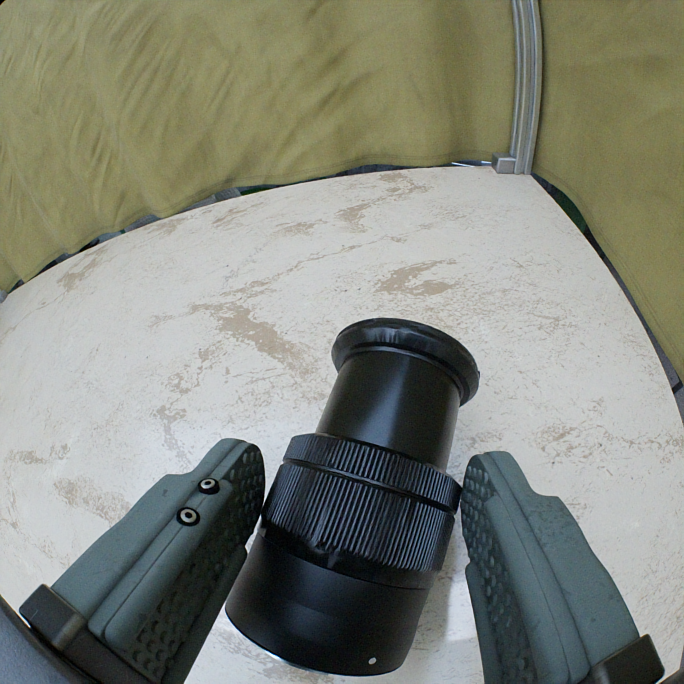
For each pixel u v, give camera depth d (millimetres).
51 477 147
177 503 54
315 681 79
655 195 114
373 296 192
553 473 116
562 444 123
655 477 97
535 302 171
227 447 78
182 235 282
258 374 172
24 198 257
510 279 184
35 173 225
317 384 163
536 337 158
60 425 172
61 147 219
